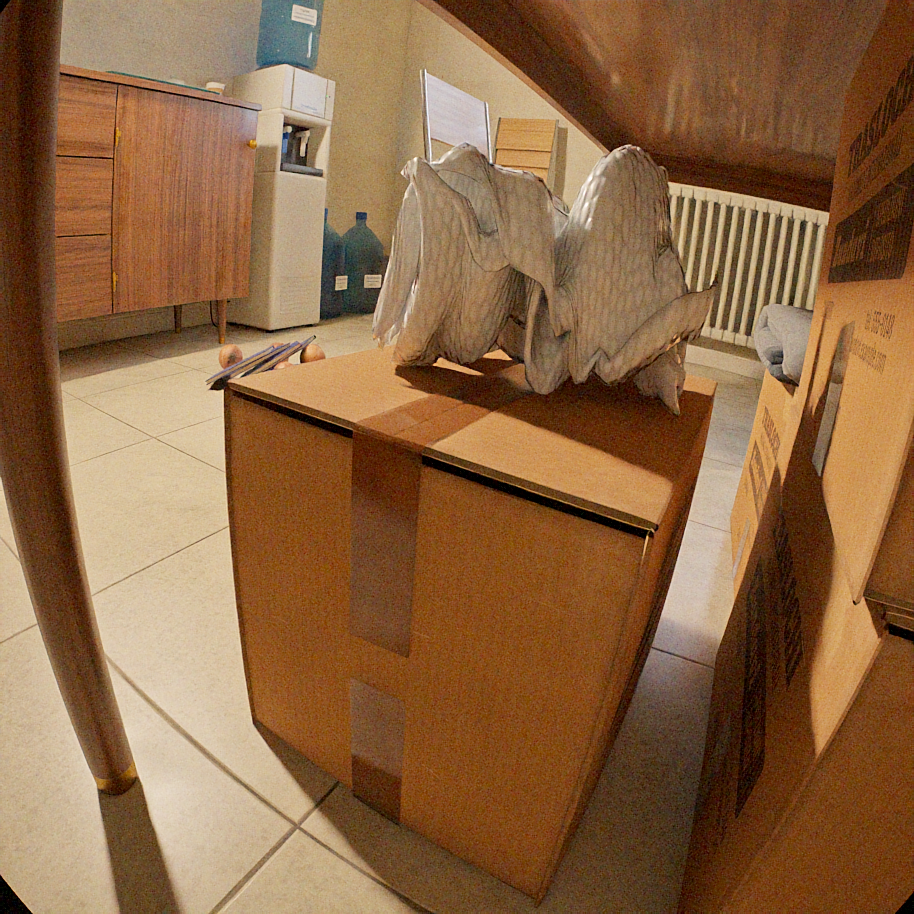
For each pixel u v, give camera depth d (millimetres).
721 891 249
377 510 312
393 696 347
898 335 185
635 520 240
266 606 399
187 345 1830
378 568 323
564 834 299
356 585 337
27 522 270
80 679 314
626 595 248
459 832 351
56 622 295
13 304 233
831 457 281
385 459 300
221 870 324
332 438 321
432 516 294
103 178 1253
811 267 2237
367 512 317
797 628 295
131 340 1846
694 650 624
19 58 197
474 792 331
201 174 1547
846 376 280
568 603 264
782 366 585
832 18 477
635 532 648
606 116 1157
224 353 1514
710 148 1268
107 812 340
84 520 721
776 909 224
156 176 1404
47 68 213
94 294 1329
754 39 589
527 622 278
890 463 172
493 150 2715
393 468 299
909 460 162
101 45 1442
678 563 817
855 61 557
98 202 1261
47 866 287
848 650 202
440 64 2854
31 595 288
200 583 641
